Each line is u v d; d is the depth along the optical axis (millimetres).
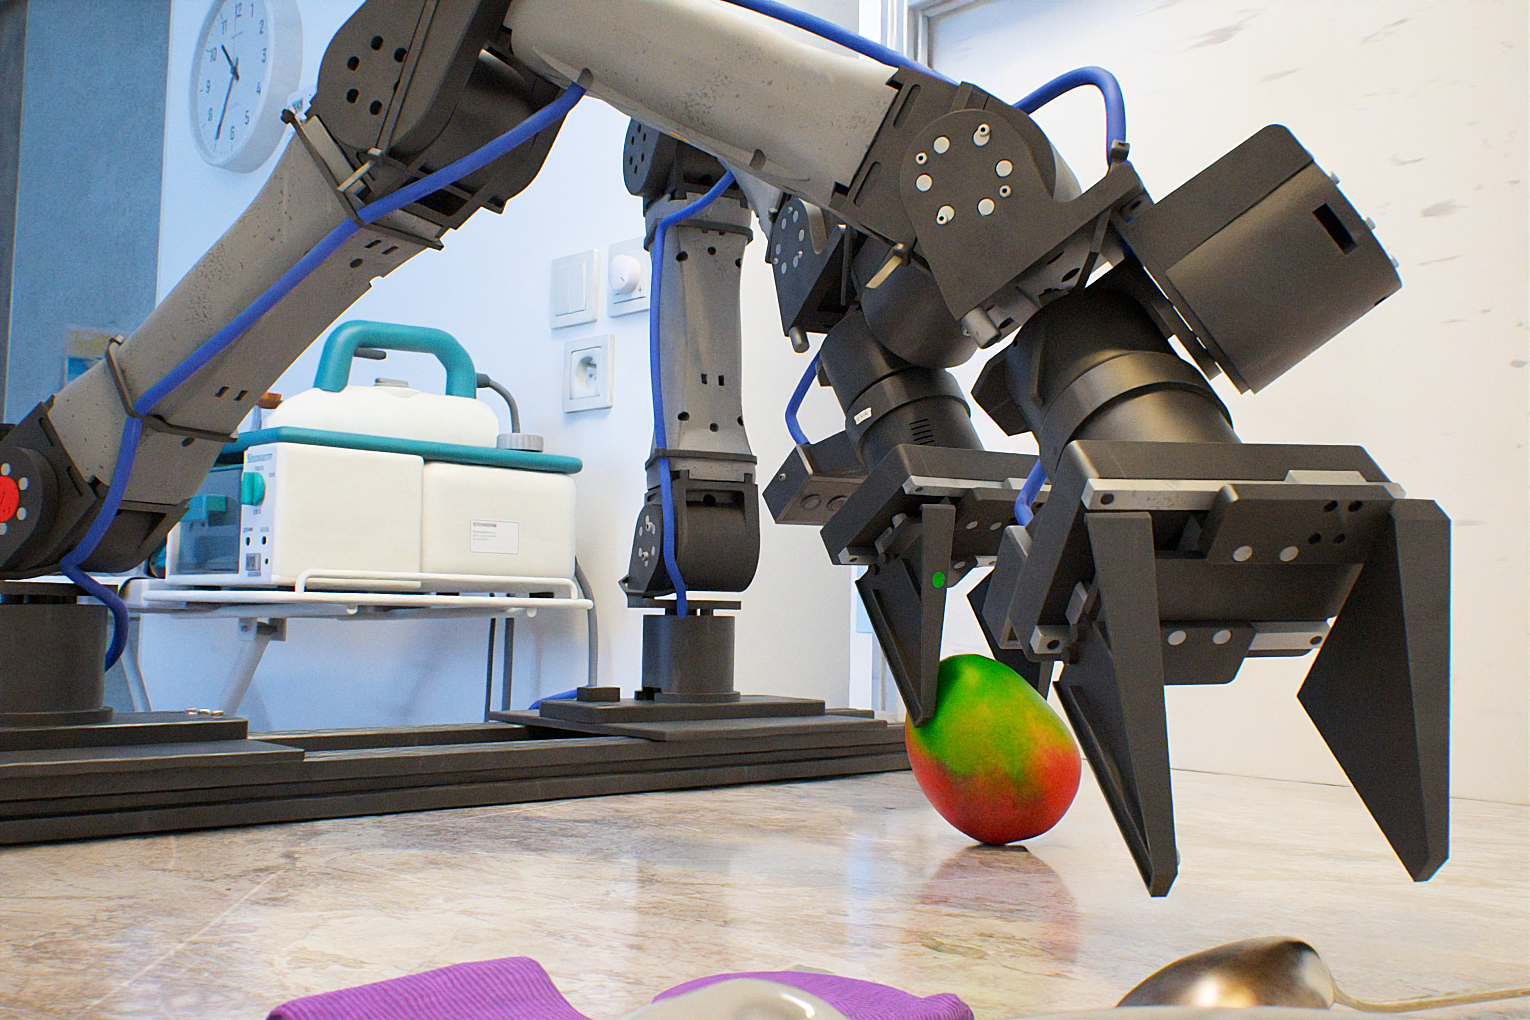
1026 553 537
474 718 1801
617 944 469
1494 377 919
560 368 1723
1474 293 931
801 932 492
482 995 321
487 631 1794
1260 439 1030
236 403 687
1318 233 470
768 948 467
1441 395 941
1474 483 922
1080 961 458
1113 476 423
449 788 773
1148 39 1119
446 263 1916
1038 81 1198
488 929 487
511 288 1806
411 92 598
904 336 708
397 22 604
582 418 1687
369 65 608
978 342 504
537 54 596
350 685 2019
